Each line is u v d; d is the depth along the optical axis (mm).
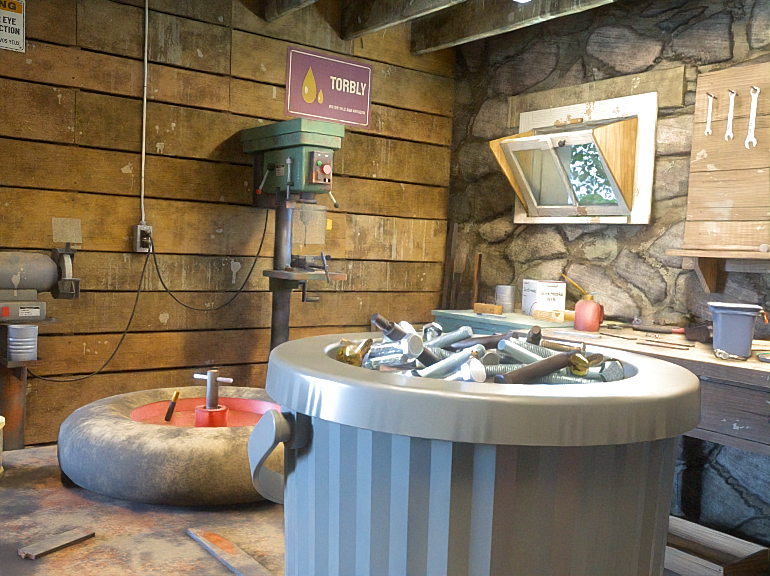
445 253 4006
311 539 418
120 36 2958
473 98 3886
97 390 2993
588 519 378
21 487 948
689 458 2907
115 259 3000
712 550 2572
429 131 3890
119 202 2994
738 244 2725
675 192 2963
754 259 2679
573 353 464
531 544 369
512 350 446
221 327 3285
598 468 377
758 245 2669
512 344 448
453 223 3904
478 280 3761
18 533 806
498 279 3712
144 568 733
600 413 361
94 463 883
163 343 3136
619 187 3027
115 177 2979
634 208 3071
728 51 2806
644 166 3036
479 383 382
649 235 3071
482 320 3040
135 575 717
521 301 3620
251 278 3352
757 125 2677
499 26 3289
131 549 775
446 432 355
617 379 434
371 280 3739
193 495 864
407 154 3819
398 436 375
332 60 3518
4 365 2397
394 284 3824
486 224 3784
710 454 2853
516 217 3584
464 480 368
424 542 375
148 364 3105
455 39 3516
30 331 2406
